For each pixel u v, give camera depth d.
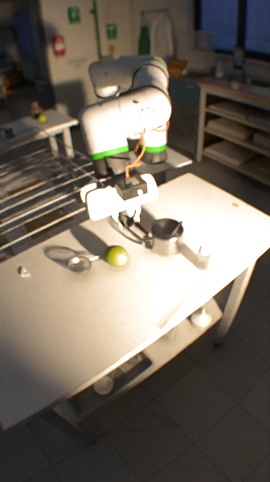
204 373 1.323
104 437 1.104
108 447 1.066
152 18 3.292
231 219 0.917
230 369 1.323
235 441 1.035
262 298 1.645
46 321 0.659
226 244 0.828
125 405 1.225
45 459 1.015
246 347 1.408
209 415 1.151
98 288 0.732
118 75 0.918
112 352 0.591
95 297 0.710
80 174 2.990
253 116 2.305
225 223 0.903
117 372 1.078
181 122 2.937
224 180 2.737
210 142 3.091
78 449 1.059
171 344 1.166
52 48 3.215
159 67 0.778
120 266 0.788
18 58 8.141
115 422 1.160
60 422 0.710
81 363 0.572
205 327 1.193
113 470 0.981
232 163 2.704
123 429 1.132
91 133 0.643
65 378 0.545
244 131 2.502
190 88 2.593
